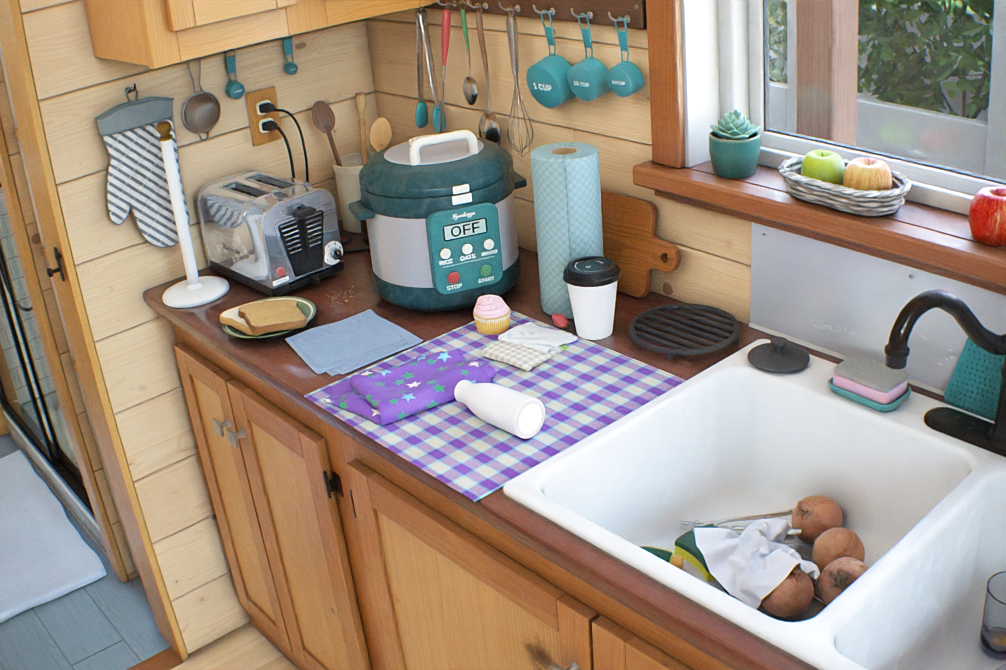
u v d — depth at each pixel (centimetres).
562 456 140.1
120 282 204.6
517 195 207.6
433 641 169.0
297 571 206.1
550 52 182.4
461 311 186.4
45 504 300.8
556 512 128.8
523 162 202.6
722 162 163.5
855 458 146.6
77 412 246.4
